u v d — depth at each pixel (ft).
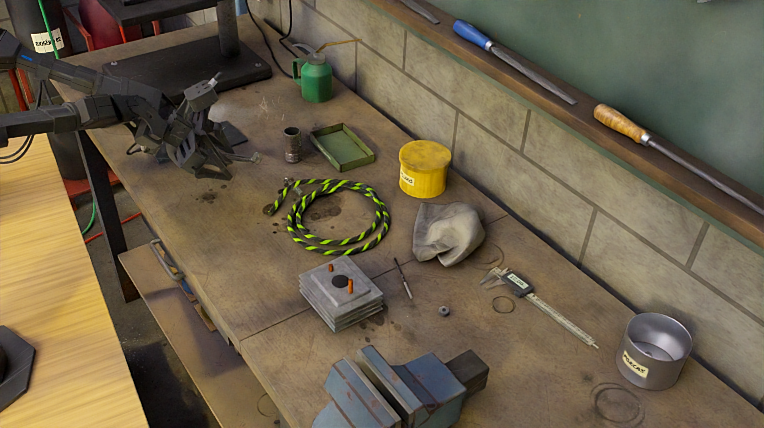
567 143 4.394
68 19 9.421
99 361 3.929
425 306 4.245
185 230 4.690
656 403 3.771
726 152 3.444
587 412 3.714
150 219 4.844
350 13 5.930
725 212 3.227
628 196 4.140
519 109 4.644
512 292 4.356
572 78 4.087
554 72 4.185
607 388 3.834
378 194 5.044
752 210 3.279
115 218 7.355
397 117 5.897
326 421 3.206
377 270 4.463
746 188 3.406
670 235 3.987
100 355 3.961
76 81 4.263
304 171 5.222
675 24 3.428
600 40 3.828
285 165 5.271
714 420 3.702
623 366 3.884
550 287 4.399
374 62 5.891
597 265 4.556
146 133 3.885
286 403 3.697
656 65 3.596
